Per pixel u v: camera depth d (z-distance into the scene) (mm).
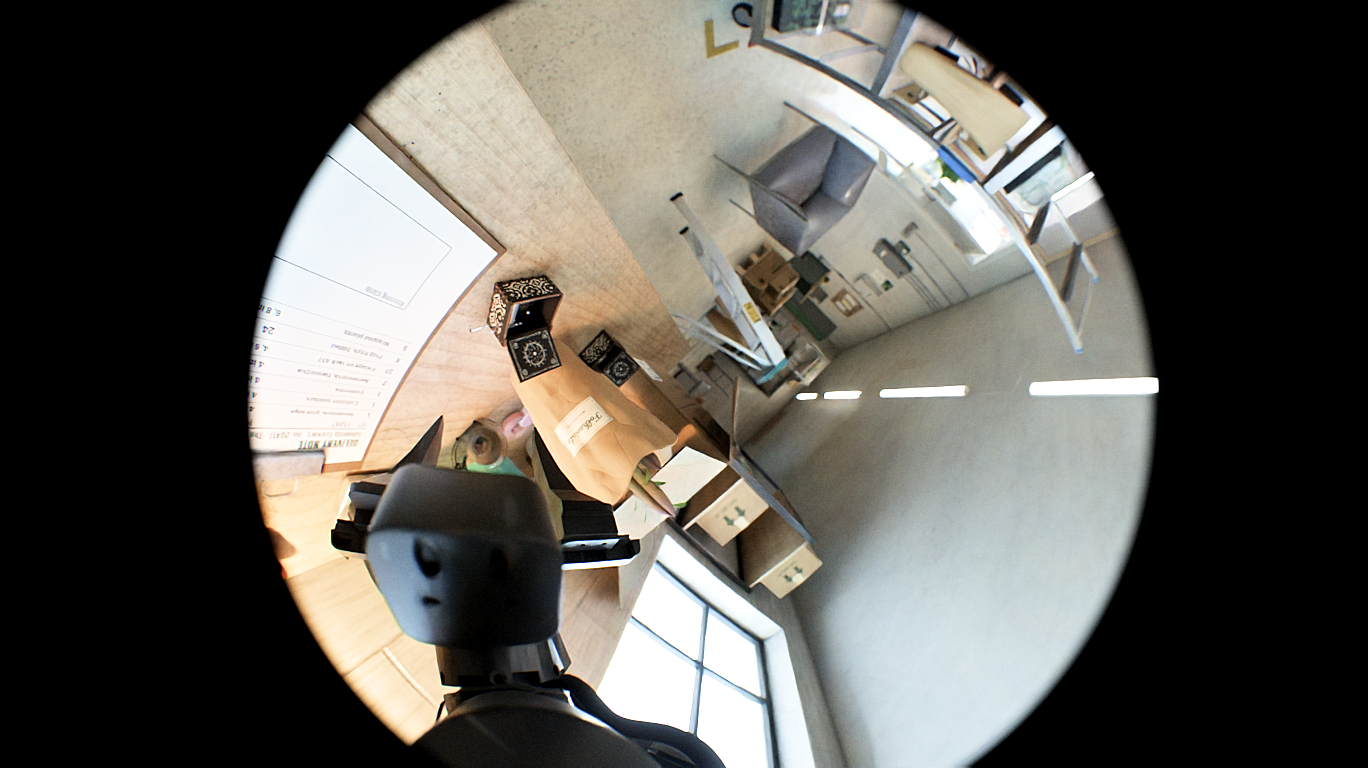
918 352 3328
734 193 1966
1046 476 784
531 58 370
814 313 7270
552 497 147
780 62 860
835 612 1365
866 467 2478
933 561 1107
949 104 396
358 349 130
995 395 1505
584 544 136
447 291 181
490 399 367
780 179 1347
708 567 1323
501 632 52
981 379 1769
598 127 784
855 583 1451
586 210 244
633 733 61
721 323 4400
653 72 662
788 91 1122
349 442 161
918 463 1856
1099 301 763
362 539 71
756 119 1264
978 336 2181
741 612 1279
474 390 319
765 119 1303
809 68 970
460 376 277
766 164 1345
